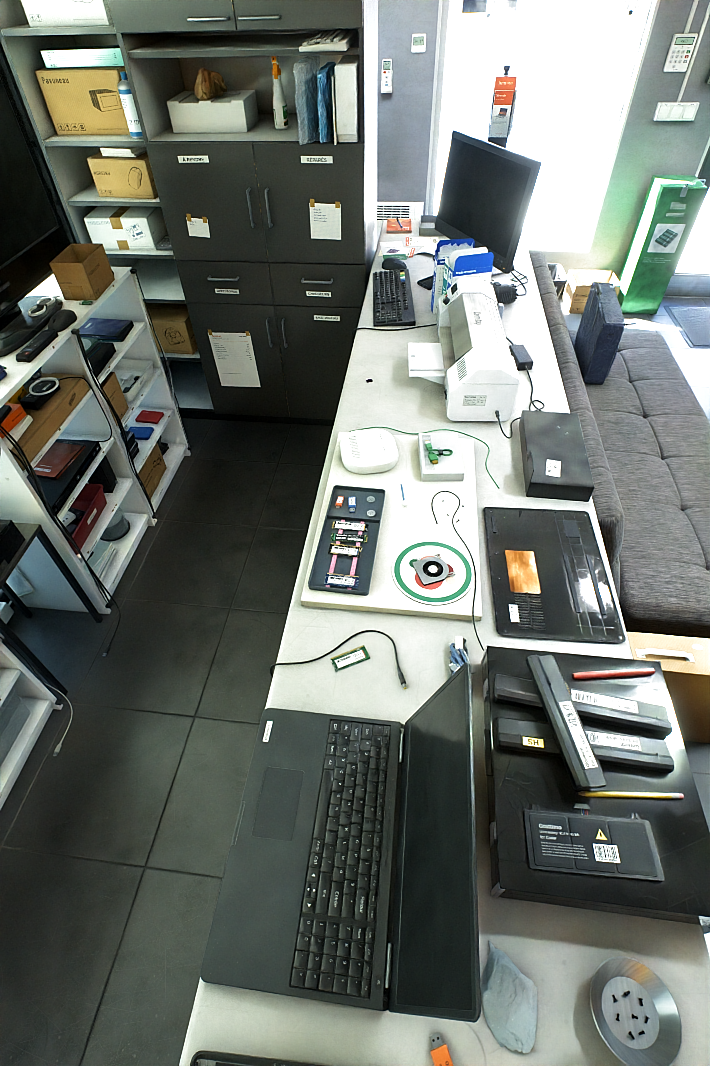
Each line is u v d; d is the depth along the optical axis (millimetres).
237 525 2471
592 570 1115
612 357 2325
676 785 777
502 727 828
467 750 647
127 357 2417
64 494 1835
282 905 727
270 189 2093
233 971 682
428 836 686
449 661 988
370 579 1081
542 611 1053
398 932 690
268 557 2336
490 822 790
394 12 2998
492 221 1939
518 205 1811
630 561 1746
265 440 2895
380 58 3149
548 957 697
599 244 3730
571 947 703
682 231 3346
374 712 926
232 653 2020
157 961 1407
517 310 1924
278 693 954
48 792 1699
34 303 1883
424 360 1597
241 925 714
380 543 1164
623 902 684
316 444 2861
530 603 1070
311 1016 664
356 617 1058
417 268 2195
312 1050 643
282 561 2319
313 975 677
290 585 2230
